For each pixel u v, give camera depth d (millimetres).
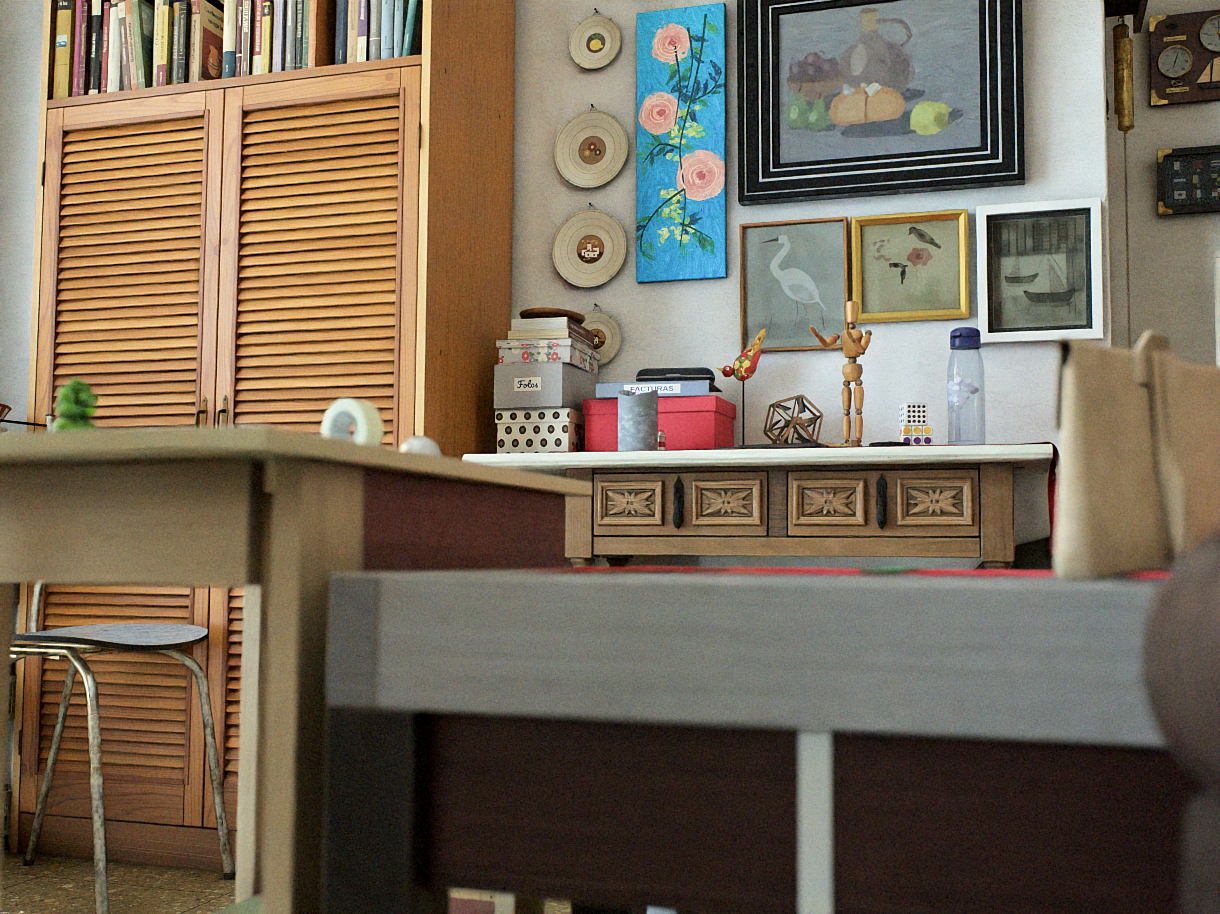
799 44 2664
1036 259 2492
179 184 2615
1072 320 2471
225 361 2535
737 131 2707
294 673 840
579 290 2790
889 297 2578
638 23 2761
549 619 779
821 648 728
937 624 710
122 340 2629
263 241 2531
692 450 2284
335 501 890
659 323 2730
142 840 2520
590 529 2388
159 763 2520
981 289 2503
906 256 2569
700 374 2563
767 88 2664
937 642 709
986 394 2516
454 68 2550
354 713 814
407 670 805
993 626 701
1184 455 851
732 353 2677
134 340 2619
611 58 2792
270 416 2504
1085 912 698
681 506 2338
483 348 2669
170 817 2500
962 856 720
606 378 2757
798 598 734
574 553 2394
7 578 915
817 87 2649
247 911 1210
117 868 2483
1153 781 693
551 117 2839
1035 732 690
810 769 747
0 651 1002
